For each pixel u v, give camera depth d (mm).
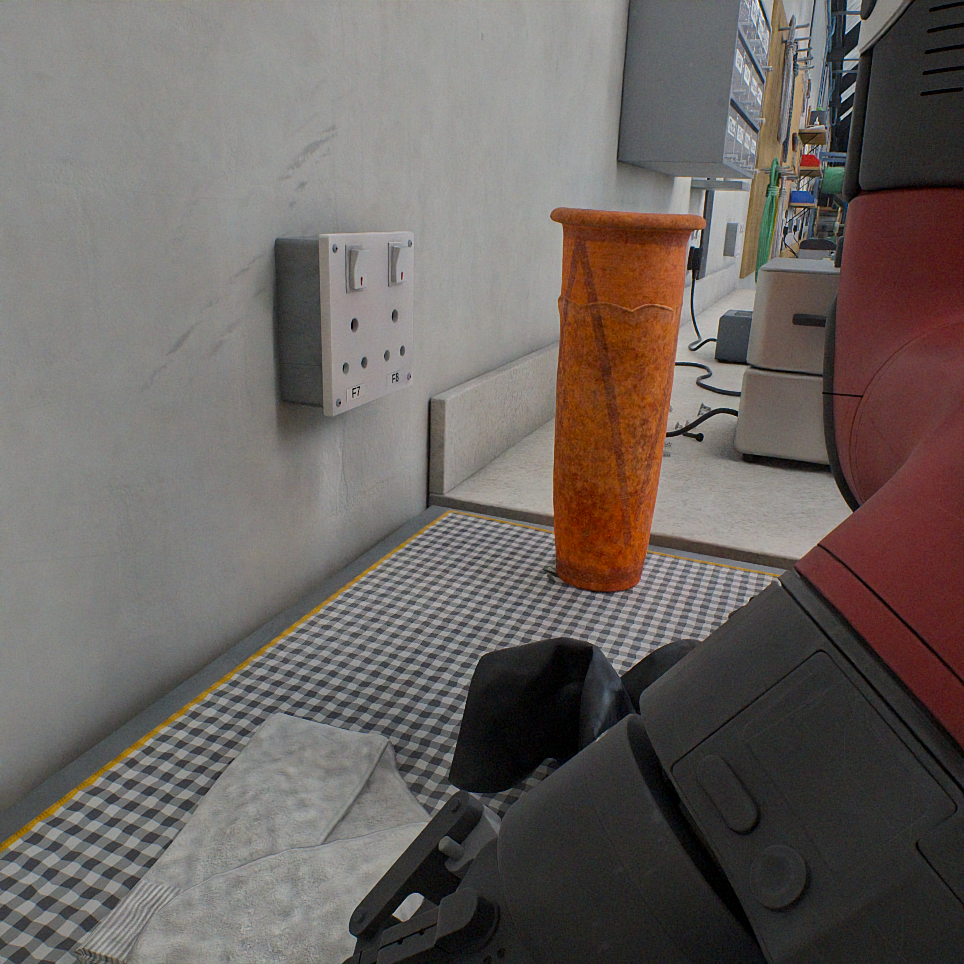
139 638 480
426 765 425
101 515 438
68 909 328
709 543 729
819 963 139
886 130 280
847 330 298
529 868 191
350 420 667
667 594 624
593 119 1161
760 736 169
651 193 1599
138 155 422
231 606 558
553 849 190
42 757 425
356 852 337
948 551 162
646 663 444
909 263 282
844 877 144
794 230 6749
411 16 653
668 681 200
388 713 467
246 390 537
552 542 714
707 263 2505
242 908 316
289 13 514
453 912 224
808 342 890
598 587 621
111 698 466
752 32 1653
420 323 757
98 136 397
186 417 488
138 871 349
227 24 465
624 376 558
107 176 406
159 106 429
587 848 184
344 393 567
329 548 669
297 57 529
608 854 180
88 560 435
